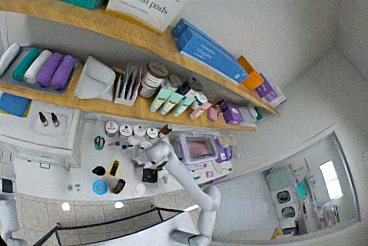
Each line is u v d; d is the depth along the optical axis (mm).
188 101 546
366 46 288
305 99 926
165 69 512
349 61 571
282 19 457
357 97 517
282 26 494
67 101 296
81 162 531
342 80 641
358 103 506
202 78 714
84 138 618
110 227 820
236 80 481
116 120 808
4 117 135
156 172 779
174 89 562
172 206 1443
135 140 869
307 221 1985
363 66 408
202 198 425
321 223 1644
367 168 327
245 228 1817
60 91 287
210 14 410
